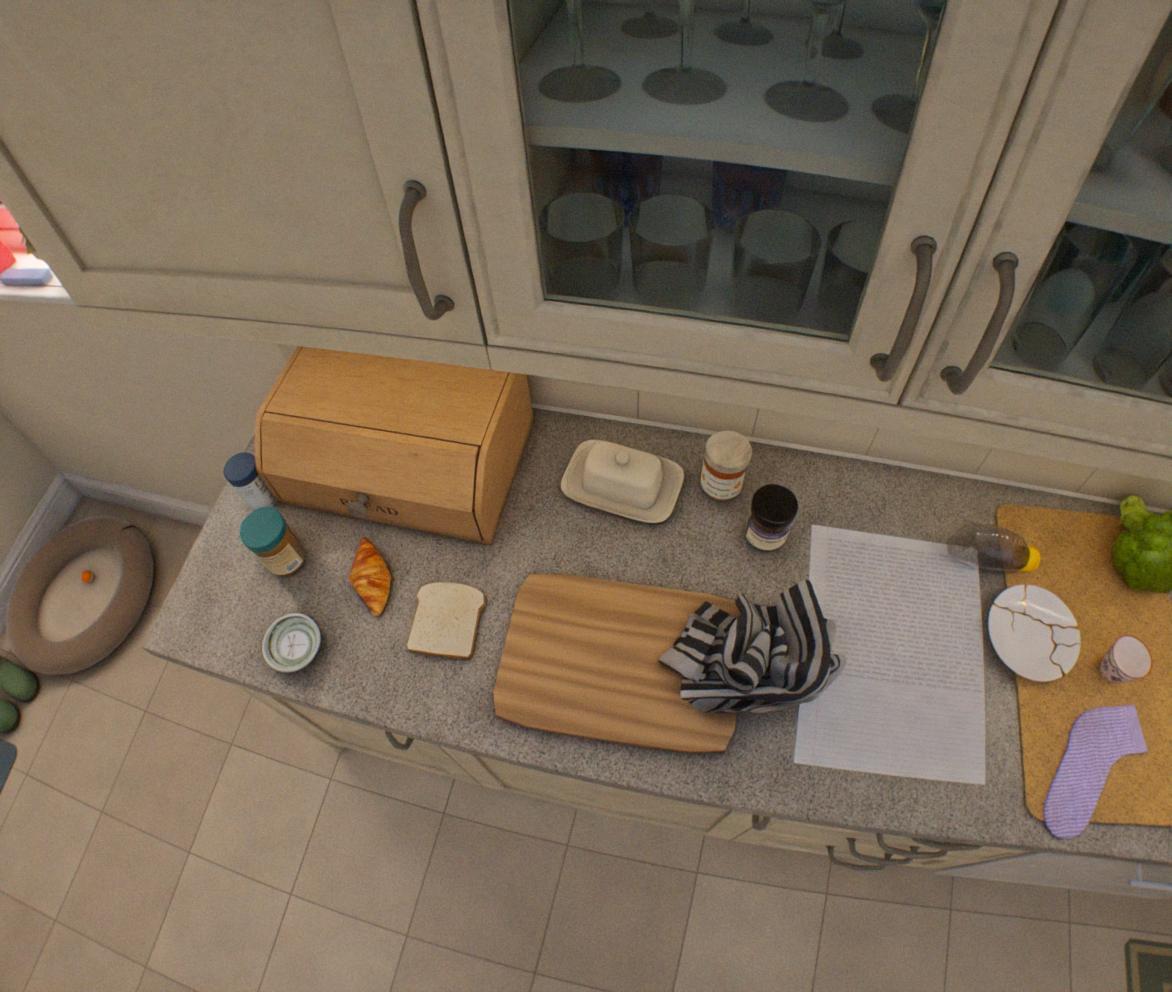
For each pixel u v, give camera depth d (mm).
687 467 1195
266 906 1603
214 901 1608
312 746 1847
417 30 437
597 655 1006
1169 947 1363
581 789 1342
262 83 500
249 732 1874
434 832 1707
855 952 1465
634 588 1061
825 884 1566
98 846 1686
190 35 470
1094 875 1153
